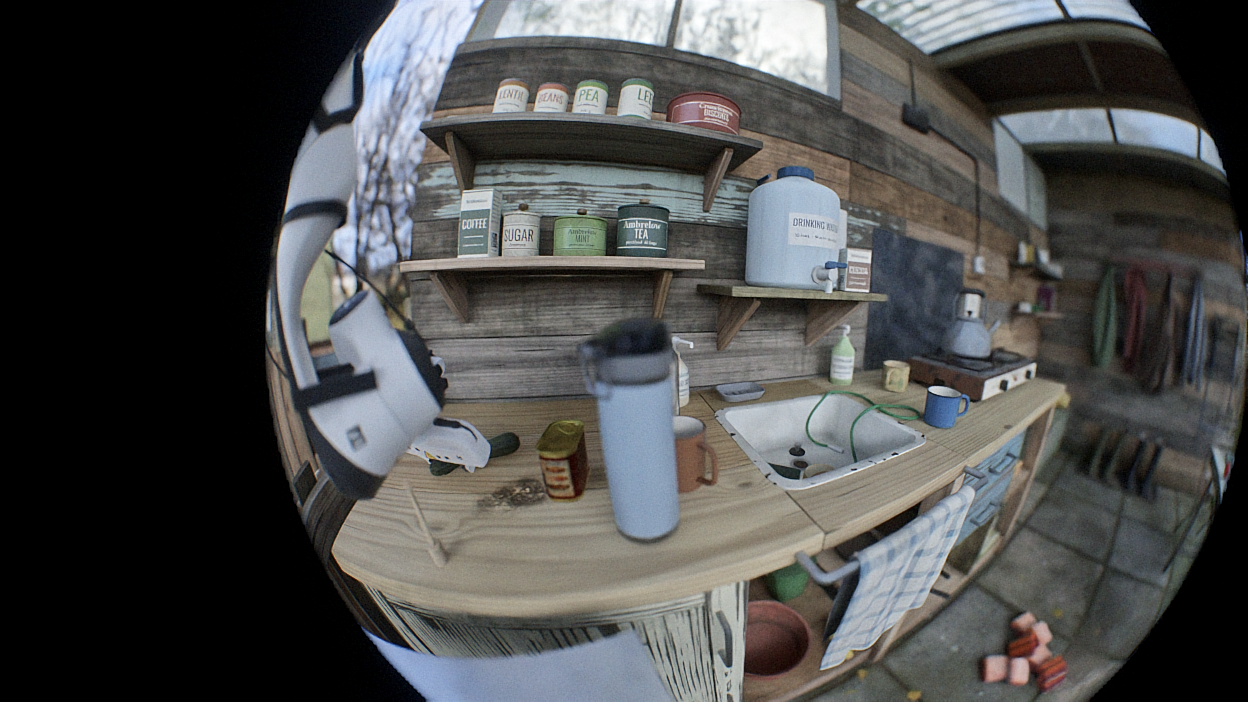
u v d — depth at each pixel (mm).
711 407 756
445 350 557
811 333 975
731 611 343
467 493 317
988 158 1431
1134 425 1317
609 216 702
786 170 724
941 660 630
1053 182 1898
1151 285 1211
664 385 303
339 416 109
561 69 564
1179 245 907
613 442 287
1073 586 700
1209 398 619
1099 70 602
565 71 570
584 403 706
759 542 337
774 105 837
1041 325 2069
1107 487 1266
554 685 117
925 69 1115
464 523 260
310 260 76
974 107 1331
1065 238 1887
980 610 798
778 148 868
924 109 1044
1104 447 1543
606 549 296
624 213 602
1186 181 680
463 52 410
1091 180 1566
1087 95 845
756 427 772
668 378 310
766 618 807
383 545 150
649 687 142
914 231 1179
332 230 100
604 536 316
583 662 149
